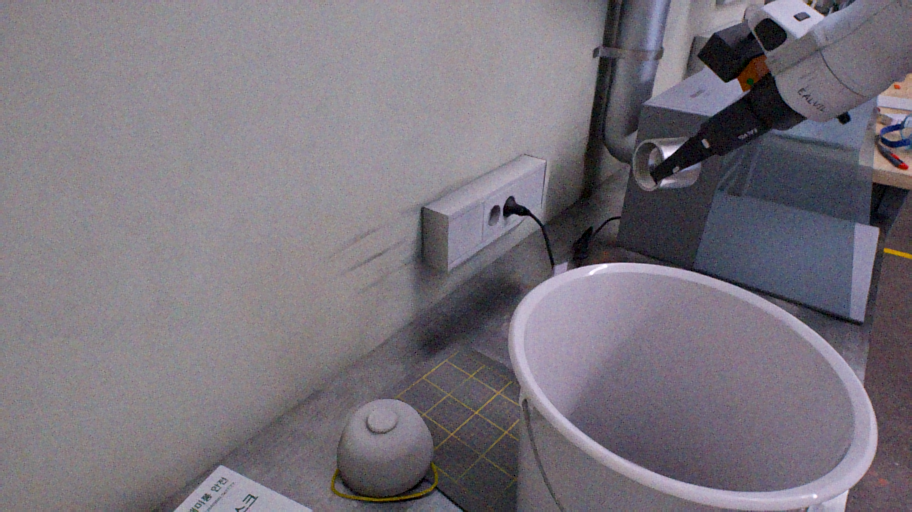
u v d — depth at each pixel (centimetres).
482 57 83.9
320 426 71.5
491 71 87.0
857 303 96.2
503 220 95.6
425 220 84.3
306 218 65.6
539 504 47.2
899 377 196.9
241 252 59.6
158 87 47.1
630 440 65.6
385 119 71.1
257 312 64.2
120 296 50.4
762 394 52.2
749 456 53.8
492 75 87.6
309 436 70.1
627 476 34.9
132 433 56.0
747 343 53.0
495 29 84.2
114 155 46.0
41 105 40.8
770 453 51.0
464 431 70.7
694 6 160.8
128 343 52.5
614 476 37.4
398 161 75.8
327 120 63.3
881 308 233.9
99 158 45.2
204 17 48.3
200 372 60.4
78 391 50.1
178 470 62.3
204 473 65.1
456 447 68.4
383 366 81.6
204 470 65.5
